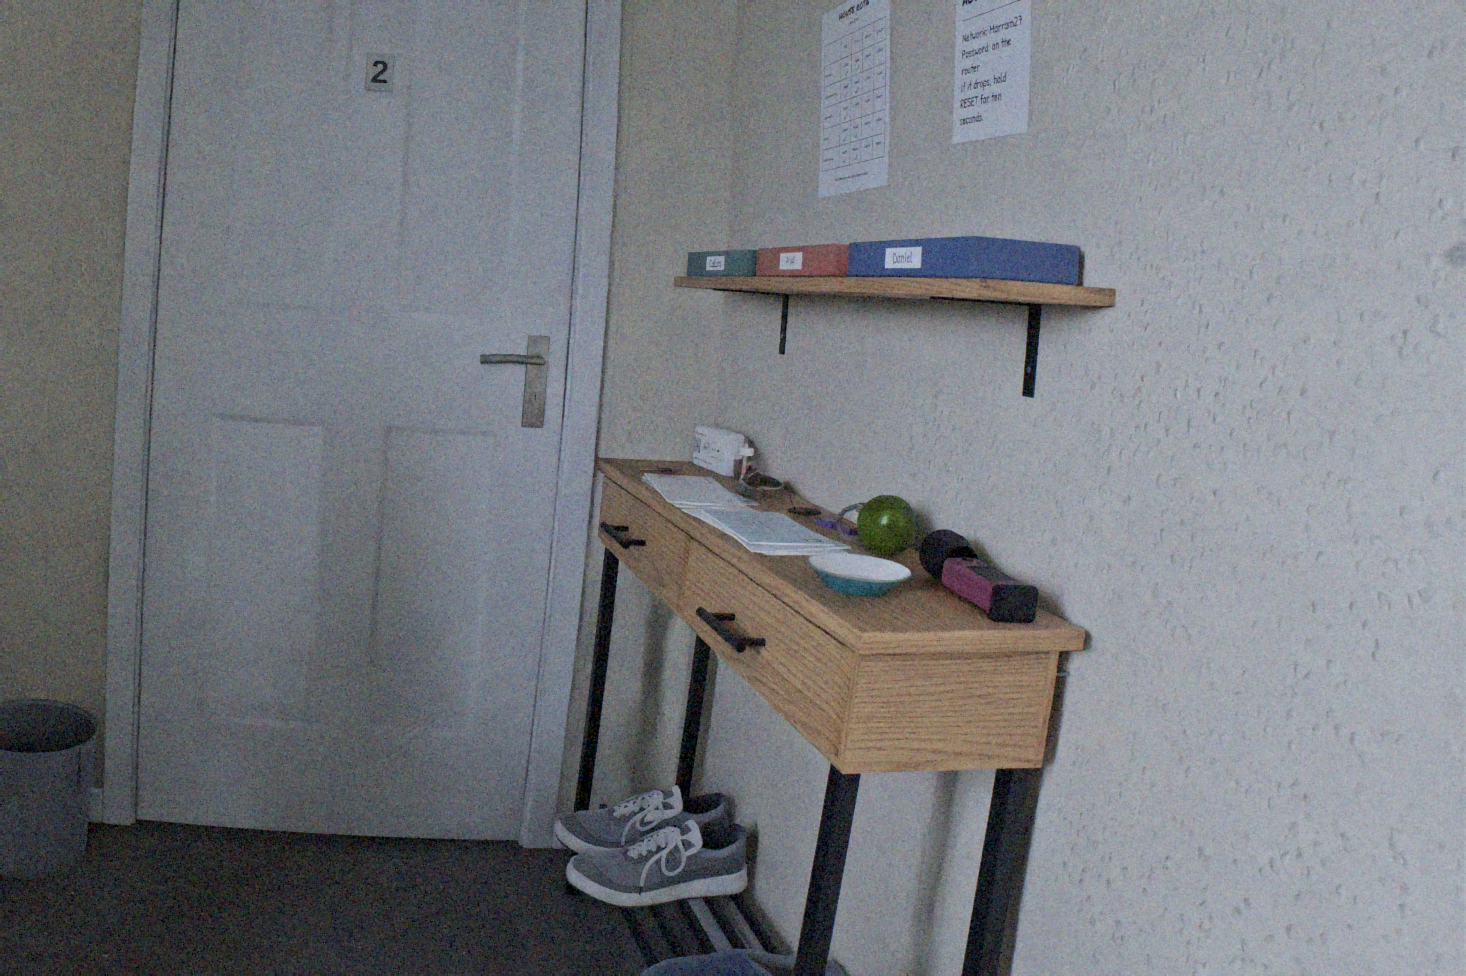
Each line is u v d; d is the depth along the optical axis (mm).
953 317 1153
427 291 1921
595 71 1894
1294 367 684
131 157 1899
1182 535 775
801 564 1089
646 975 1201
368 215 1916
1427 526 590
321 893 1738
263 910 1672
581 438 1907
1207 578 745
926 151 1231
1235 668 711
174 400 1923
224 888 1733
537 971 1525
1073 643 852
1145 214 844
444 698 1935
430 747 1935
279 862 1836
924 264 992
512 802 1937
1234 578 720
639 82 1909
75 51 1909
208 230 1917
